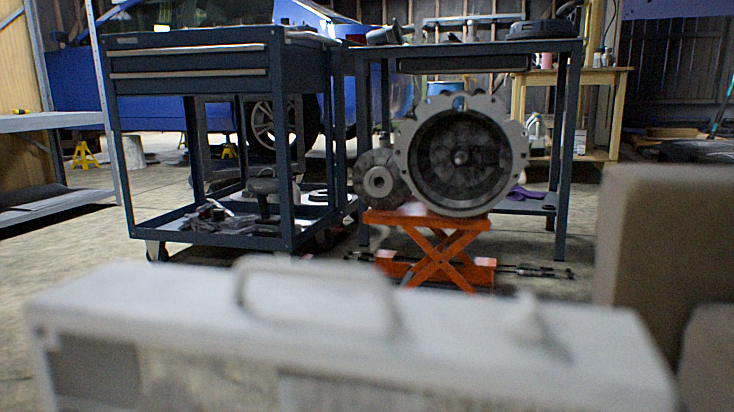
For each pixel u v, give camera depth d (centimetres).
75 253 207.6
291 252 170.2
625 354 31.0
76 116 261.0
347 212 208.6
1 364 123.2
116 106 169.2
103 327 38.0
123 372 50.7
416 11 696.4
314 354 32.9
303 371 39.6
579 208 267.8
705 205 58.0
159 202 300.1
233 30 150.0
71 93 412.9
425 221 139.0
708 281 60.6
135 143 427.1
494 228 233.3
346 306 38.6
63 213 276.9
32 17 278.9
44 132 294.0
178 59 158.1
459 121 135.2
